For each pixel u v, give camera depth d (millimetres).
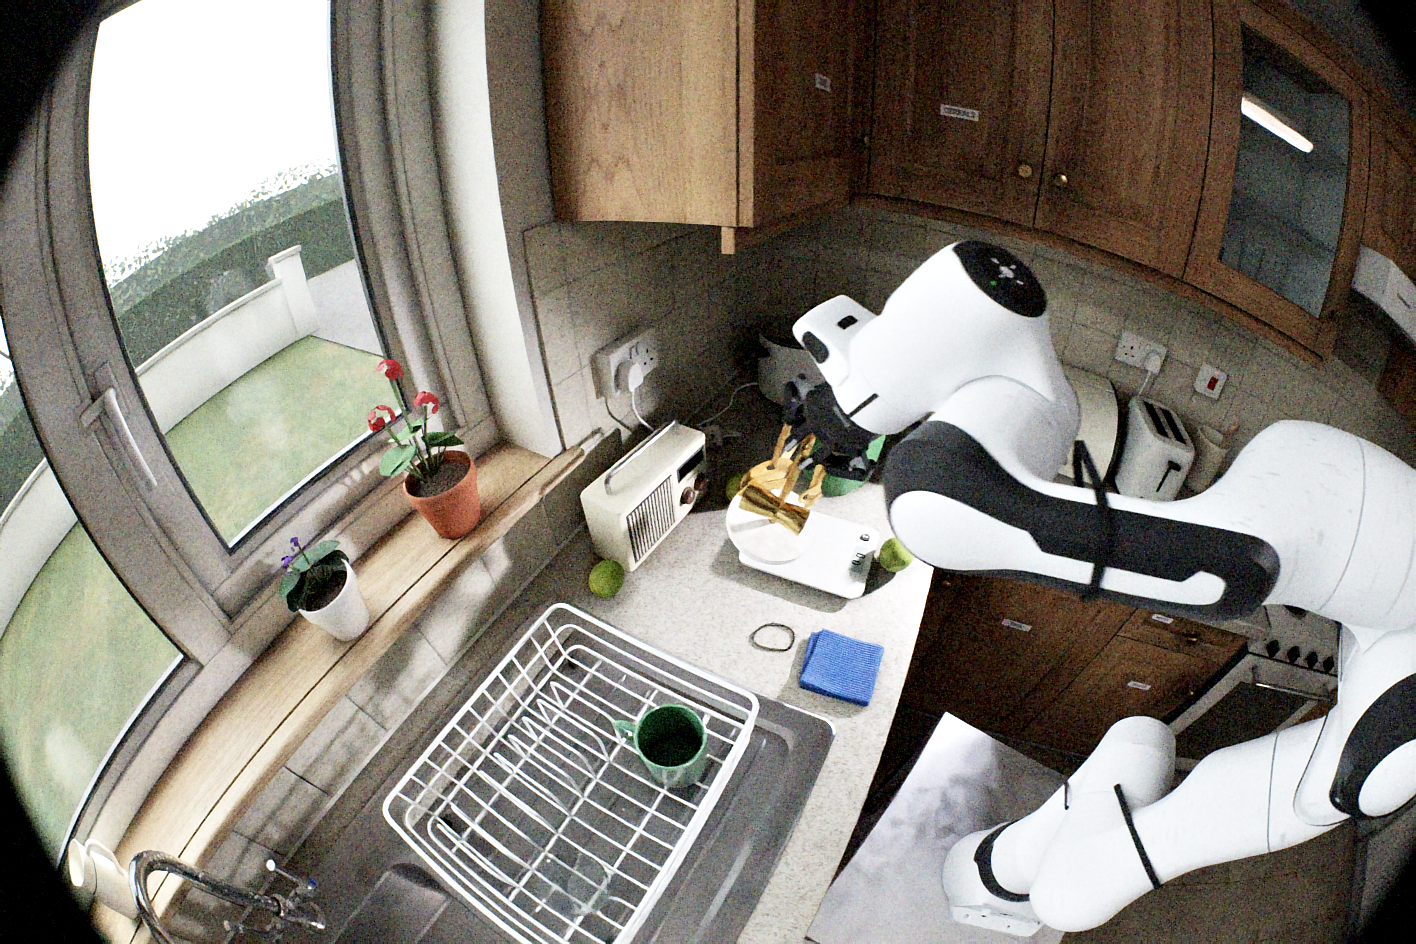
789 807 509
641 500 767
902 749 1355
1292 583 128
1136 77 470
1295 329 504
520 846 452
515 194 548
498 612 736
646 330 874
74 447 153
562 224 637
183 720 292
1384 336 393
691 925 392
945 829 575
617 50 433
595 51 442
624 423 948
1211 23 283
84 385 159
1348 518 97
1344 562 98
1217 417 932
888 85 727
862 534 858
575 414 804
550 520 816
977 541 248
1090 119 580
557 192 591
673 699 639
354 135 411
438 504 579
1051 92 586
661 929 385
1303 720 592
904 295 304
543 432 761
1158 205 596
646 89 455
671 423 853
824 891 420
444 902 459
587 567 824
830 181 719
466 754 540
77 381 147
